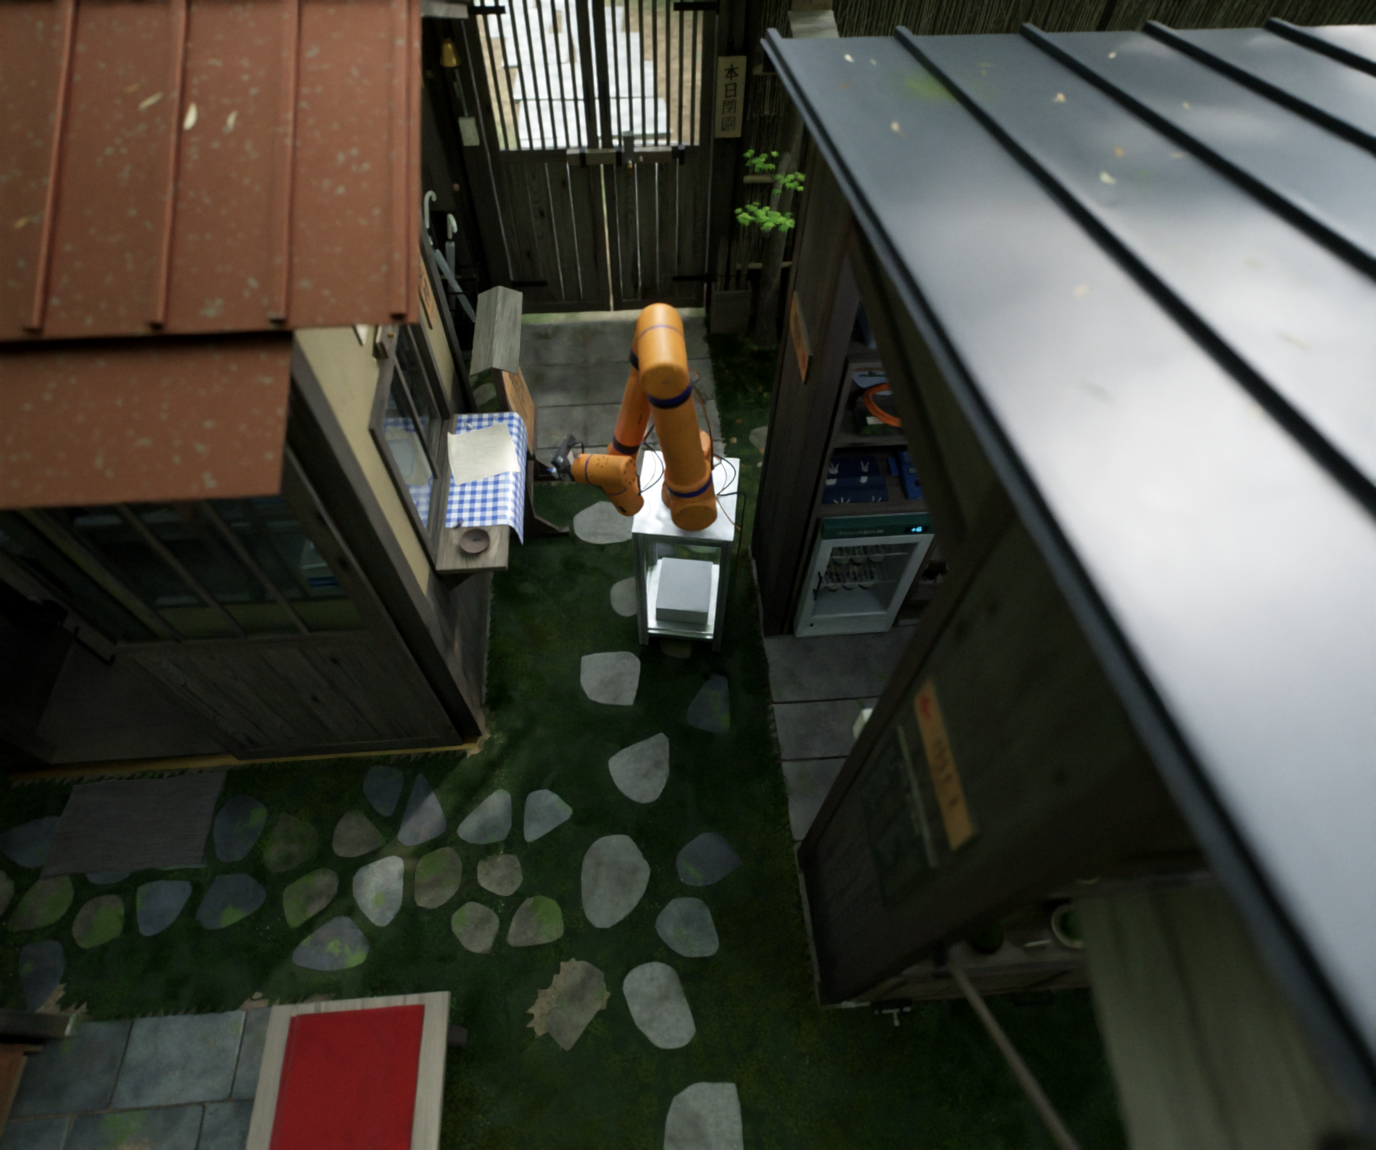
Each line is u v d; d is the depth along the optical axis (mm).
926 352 1521
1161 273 1168
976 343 1078
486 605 3652
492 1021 2747
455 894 2977
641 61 3659
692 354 4670
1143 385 1007
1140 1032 1072
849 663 3546
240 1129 2567
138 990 2784
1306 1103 1045
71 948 2856
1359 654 710
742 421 4365
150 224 1514
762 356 4656
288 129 1549
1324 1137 512
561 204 4214
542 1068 2672
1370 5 3731
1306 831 595
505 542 2790
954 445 1413
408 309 1499
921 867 1605
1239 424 949
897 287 1195
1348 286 1190
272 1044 2344
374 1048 2329
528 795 3191
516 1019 2749
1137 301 1158
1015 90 1858
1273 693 681
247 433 1450
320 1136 2212
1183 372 1028
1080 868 1070
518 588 3732
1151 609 747
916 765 1645
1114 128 1675
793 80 1872
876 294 1736
